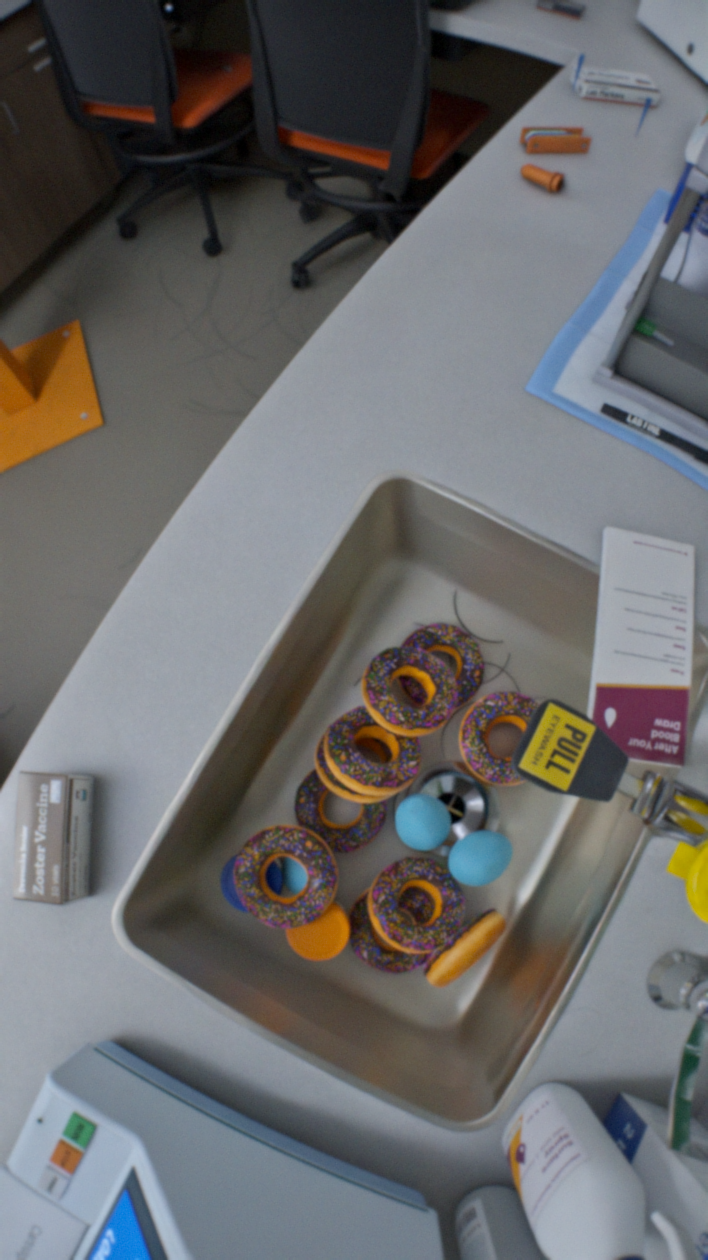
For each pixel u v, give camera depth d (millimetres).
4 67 1154
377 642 717
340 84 1056
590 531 553
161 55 1104
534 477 569
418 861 608
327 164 1363
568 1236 256
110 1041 418
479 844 599
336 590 636
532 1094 405
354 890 636
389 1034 544
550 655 714
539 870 639
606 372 579
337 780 602
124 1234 261
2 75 1165
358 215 1613
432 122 1288
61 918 447
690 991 390
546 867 637
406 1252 296
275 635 520
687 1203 267
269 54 1055
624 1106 390
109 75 1196
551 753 314
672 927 451
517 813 662
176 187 1725
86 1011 424
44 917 446
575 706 697
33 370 1632
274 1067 417
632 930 451
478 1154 395
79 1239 283
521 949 584
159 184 1694
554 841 648
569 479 569
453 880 603
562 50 872
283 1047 421
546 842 650
